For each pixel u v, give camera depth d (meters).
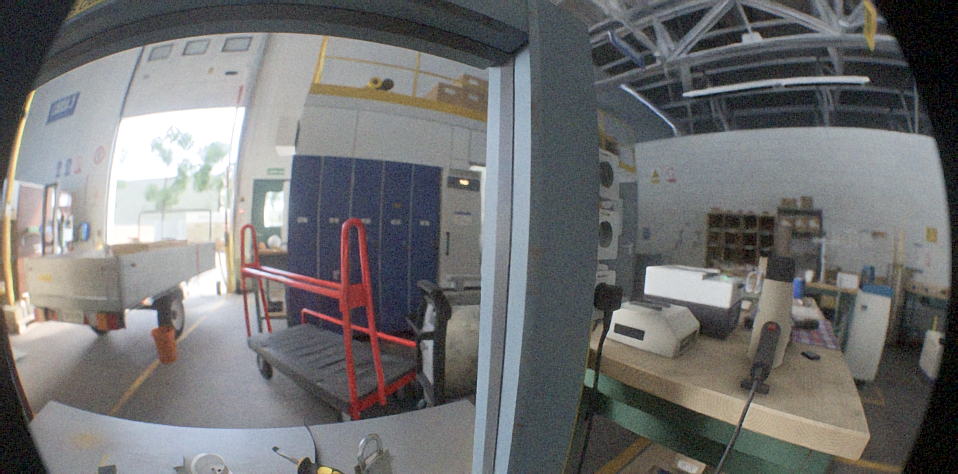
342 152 2.905
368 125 3.008
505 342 0.229
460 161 3.642
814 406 0.174
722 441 0.290
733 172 3.909
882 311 0.670
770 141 3.115
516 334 0.217
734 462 0.286
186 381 1.361
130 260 1.096
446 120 3.481
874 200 1.333
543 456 0.237
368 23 0.158
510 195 0.219
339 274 2.581
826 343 0.329
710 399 0.299
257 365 1.929
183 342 1.921
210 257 2.930
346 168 2.509
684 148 4.769
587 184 0.225
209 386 1.422
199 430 0.263
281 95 4.415
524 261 0.209
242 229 1.672
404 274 2.910
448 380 1.273
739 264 3.525
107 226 2.557
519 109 0.207
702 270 0.660
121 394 0.825
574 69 0.210
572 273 0.224
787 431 0.181
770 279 0.336
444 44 0.194
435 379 1.240
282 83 4.370
